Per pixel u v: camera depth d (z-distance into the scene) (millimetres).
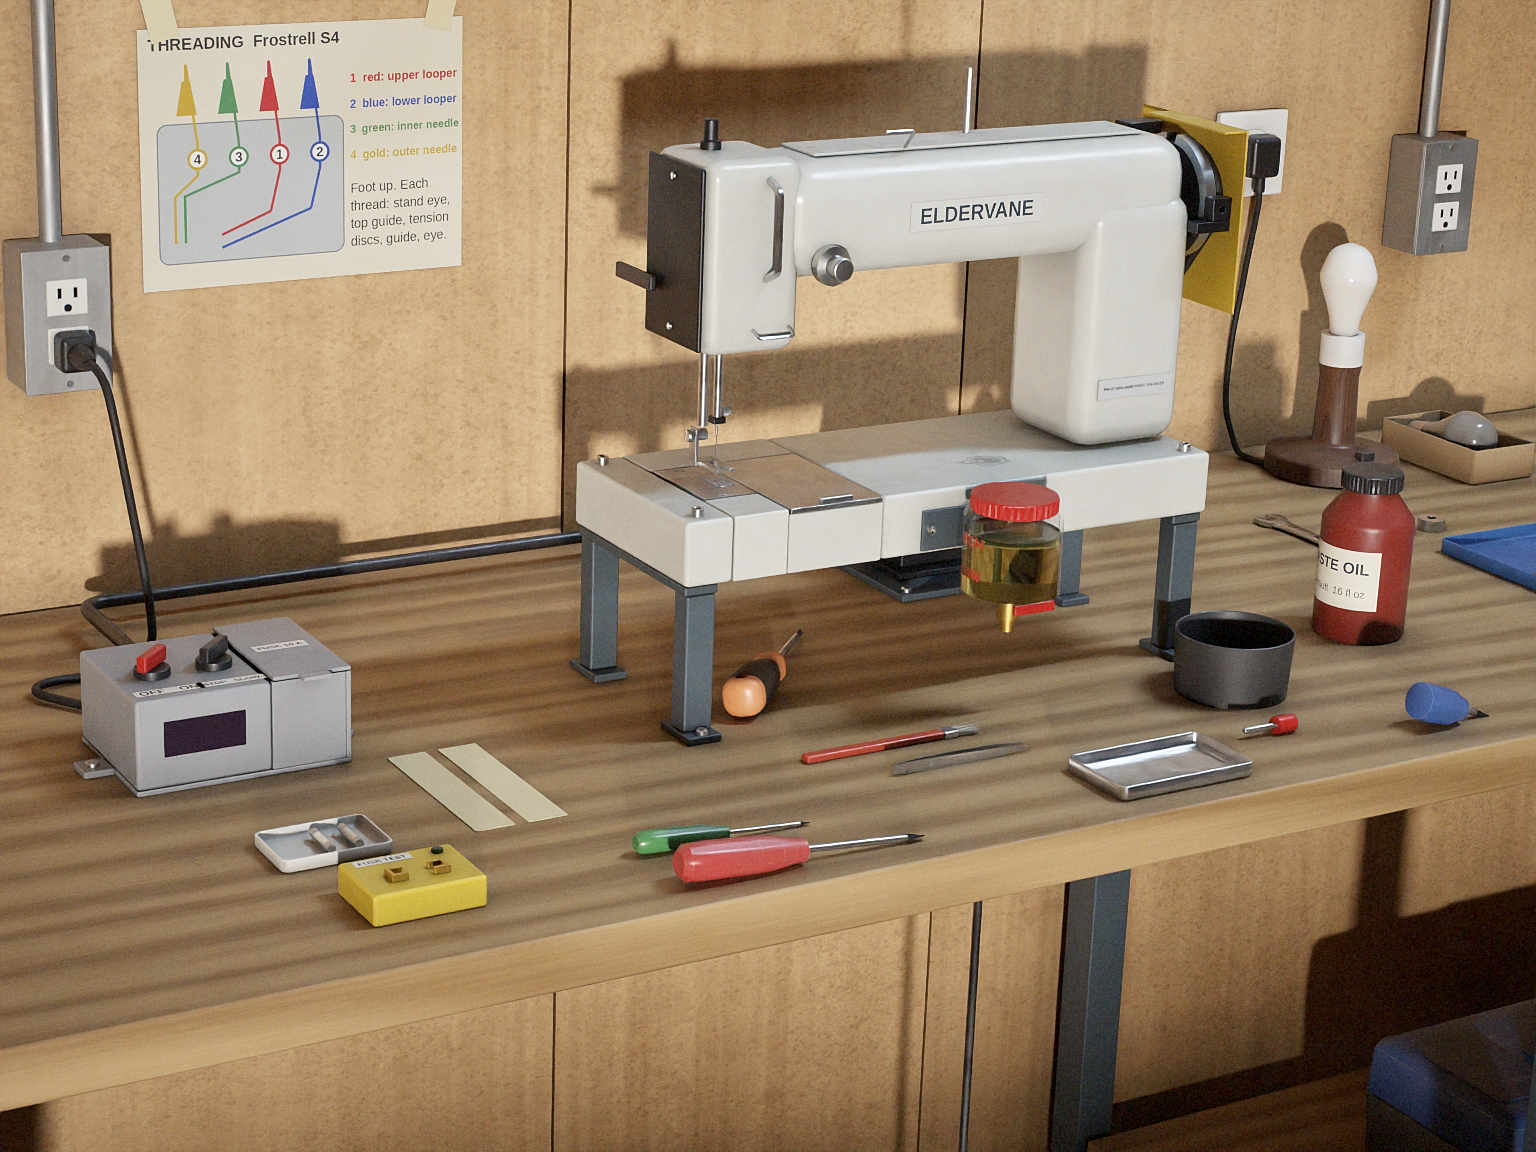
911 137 2308
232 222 2510
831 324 2835
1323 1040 3439
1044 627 2565
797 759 2261
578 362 2712
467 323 2646
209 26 2455
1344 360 2993
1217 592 2670
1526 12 3156
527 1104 2912
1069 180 2371
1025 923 3165
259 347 2555
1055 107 2892
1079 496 2407
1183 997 3309
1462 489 3004
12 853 2050
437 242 2608
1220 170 2473
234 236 2515
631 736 2294
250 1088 2754
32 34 2367
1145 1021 3291
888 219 2296
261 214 2521
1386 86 3089
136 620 2503
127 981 1873
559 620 2539
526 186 2637
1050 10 2858
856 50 2764
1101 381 2435
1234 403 3107
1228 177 2465
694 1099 3012
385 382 2622
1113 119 2930
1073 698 2405
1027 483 2349
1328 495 2968
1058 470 2397
